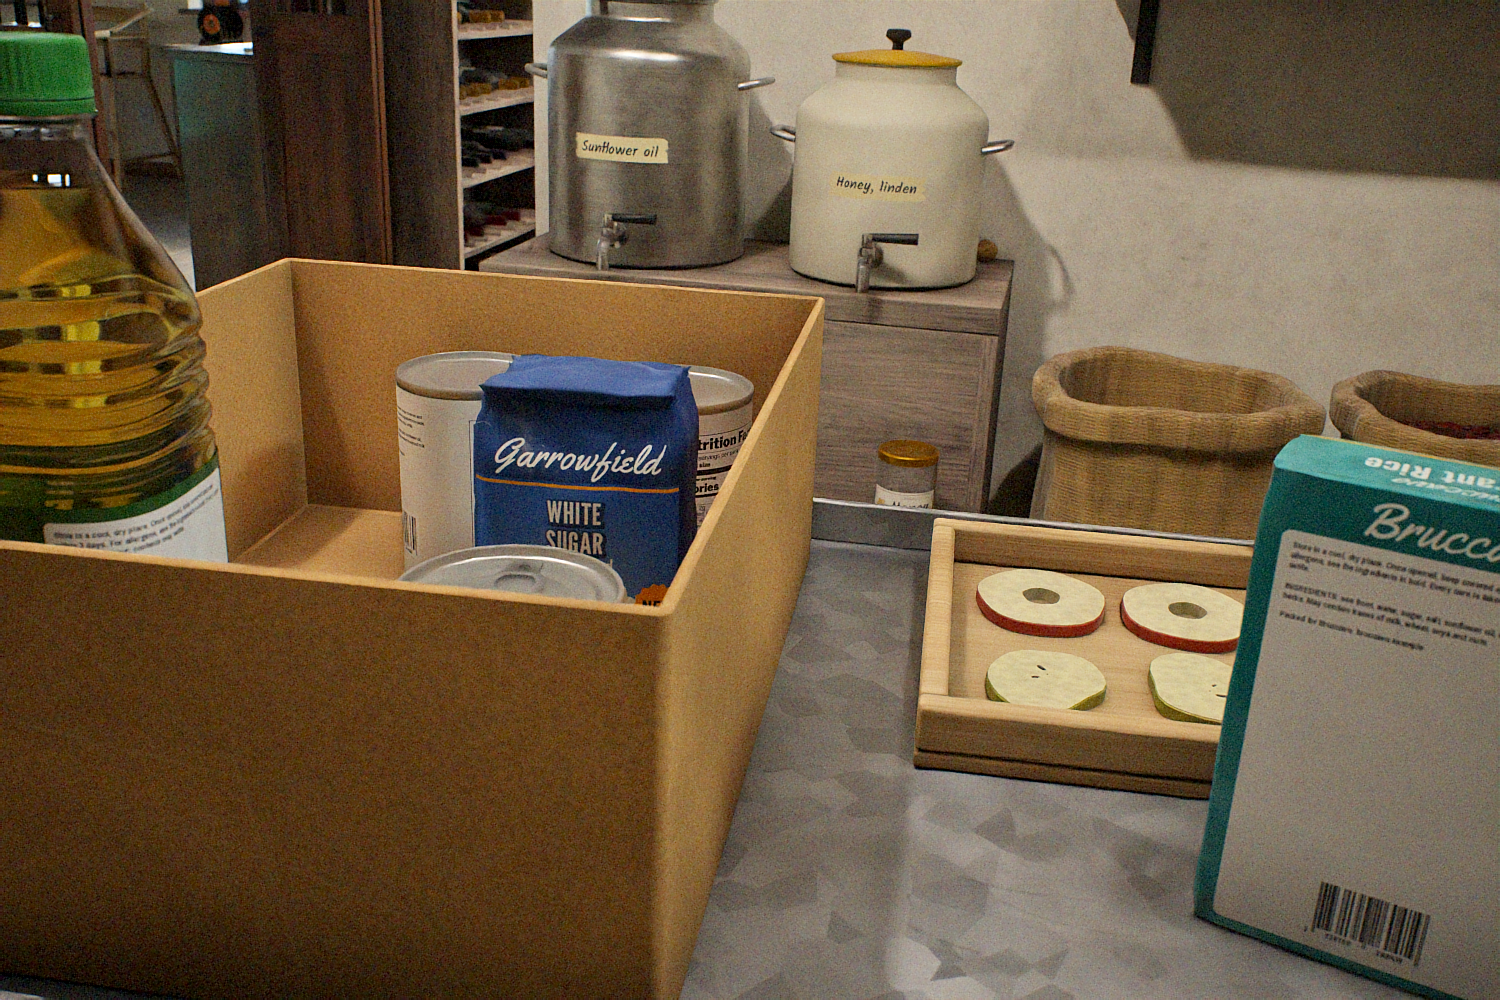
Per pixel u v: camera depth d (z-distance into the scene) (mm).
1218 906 491
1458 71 1819
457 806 396
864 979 460
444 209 4058
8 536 446
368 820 402
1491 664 421
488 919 408
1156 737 564
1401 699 438
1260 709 462
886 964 467
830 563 786
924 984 459
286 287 770
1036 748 573
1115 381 1901
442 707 386
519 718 383
